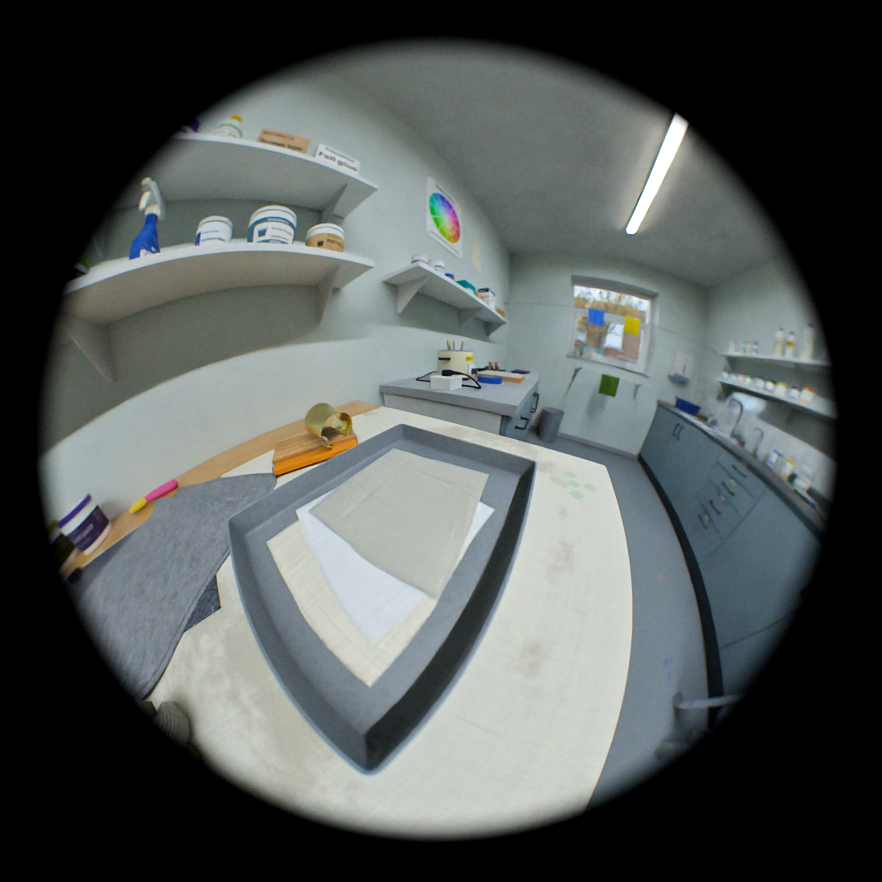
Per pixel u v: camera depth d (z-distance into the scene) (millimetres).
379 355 658
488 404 460
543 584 103
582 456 1750
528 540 144
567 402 2008
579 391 1857
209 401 223
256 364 311
